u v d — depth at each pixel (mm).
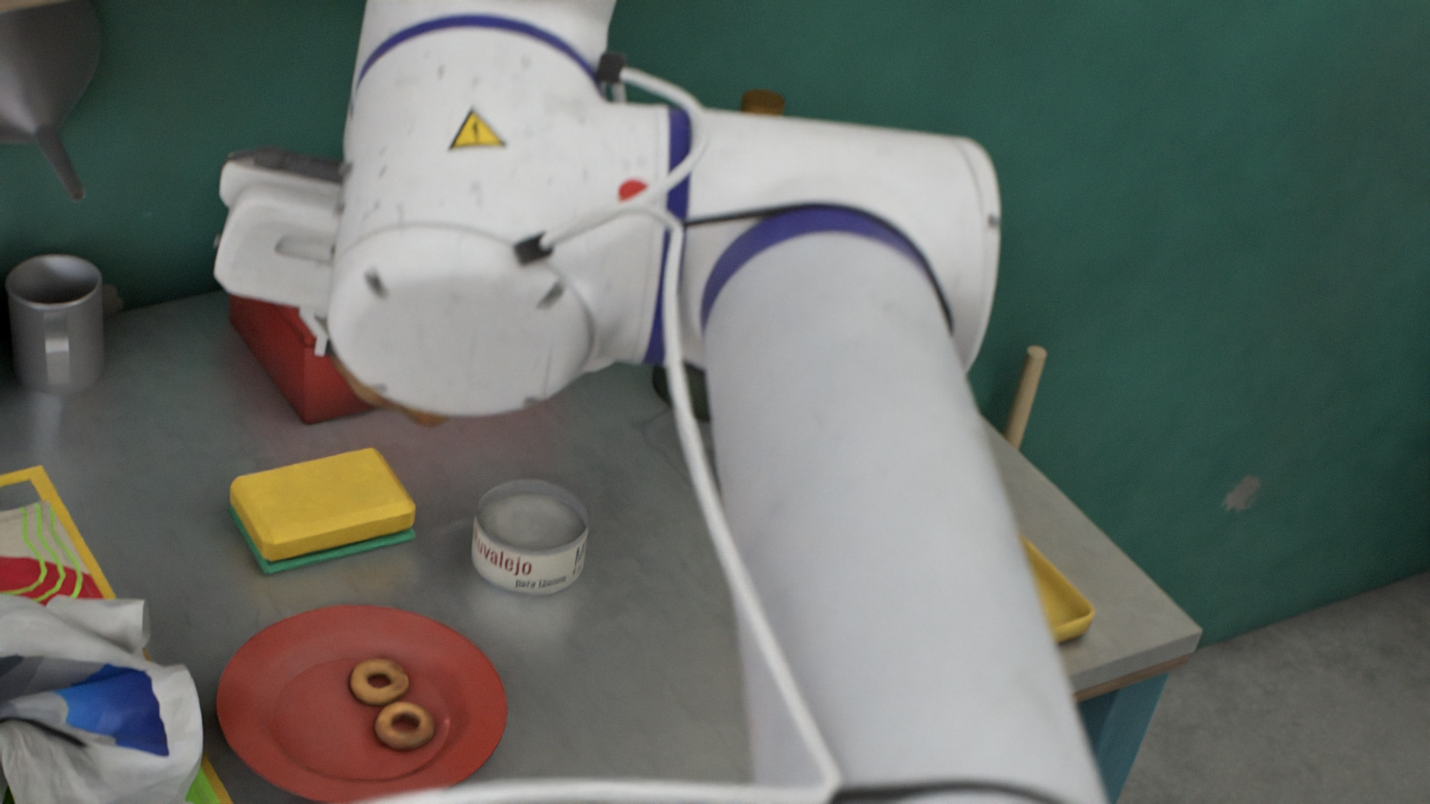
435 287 750
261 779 1293
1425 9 2091
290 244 995
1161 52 1963
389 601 1413
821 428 616
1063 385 2256
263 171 968
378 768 1300
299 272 1009
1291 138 2141
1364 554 2830
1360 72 2116
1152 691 1501
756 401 654
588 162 762
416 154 764
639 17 1667
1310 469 2611
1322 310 2383
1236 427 2467
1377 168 2244
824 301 678
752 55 1747
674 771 1321
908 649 520
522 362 787
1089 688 1436
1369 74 2125
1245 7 1970
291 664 1351
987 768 480
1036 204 2035
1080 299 2168
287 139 1601
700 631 1413
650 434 1562
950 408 632
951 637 522
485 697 1332
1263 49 2024
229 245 998
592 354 790
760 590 585
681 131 771
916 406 621
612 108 782
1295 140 2146
